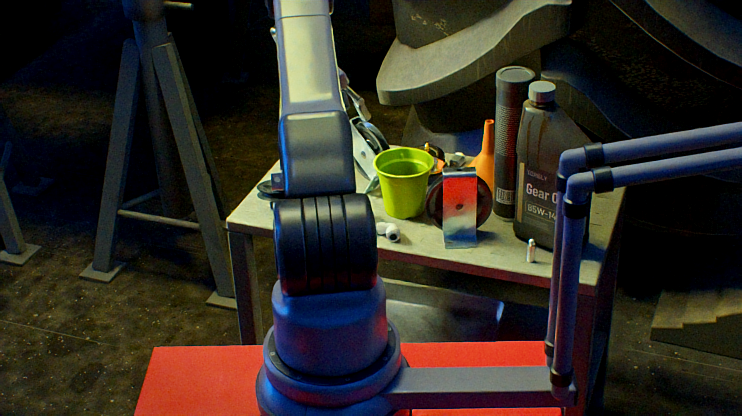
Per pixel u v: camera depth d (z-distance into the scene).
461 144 1.996
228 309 2.252
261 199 1.621
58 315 2.259
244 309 1.710
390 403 1.049
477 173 1.653
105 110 3.128
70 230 2.554
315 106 1.051
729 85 1.699
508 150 1.526
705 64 1.595
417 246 1.540
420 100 1.853
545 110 1.432
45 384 2.066
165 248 2.470
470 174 1.501
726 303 2.045
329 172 1.007
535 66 1.761
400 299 1.880
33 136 2.997
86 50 3.534
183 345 2.155
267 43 3.529
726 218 2.023
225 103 3.139
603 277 1.766
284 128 1.032
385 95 1.896
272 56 3.433
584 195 0.906
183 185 2.284
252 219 1.622
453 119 1.966
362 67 3.330
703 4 1.595
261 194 1.633
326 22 1.128
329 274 0.970
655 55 1.676
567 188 0.908
